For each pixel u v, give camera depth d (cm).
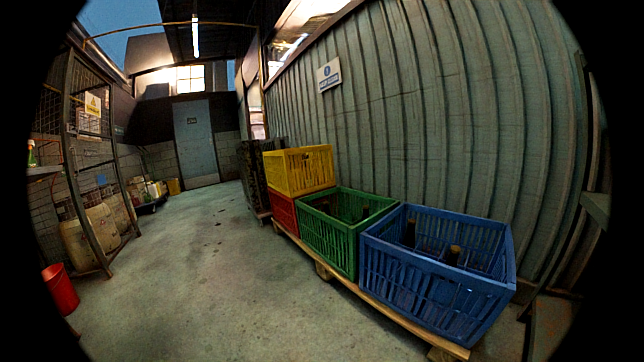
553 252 20.1
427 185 60.5
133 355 18.5
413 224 53.9
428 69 47.7
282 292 63.2
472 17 26.6
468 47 33.2
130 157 187.0
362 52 68.0
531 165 27.2
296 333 43.6
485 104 35.7
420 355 28.6
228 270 77.2
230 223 137.8
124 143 168.3
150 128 243.0
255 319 48.9
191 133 298.4
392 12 48.4
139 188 172.0
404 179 68.1
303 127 126.9
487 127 37.2
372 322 44.8
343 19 68.5
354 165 93.3
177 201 226.9
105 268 48.2
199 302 53.4
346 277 56.5
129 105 180.1
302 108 122.5
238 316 49.5
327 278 67.8
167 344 29.6
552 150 20.6
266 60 173.1
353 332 42.2
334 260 67.4
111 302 34.7
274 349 37.2
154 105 239.2
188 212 172.0
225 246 101.1
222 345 36.0
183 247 97.4
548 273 17.3
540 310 14.3
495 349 18.7
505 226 31.1
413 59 49.9
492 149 36.8
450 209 53.6
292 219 89.9
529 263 27.3
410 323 33.5
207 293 59.5
